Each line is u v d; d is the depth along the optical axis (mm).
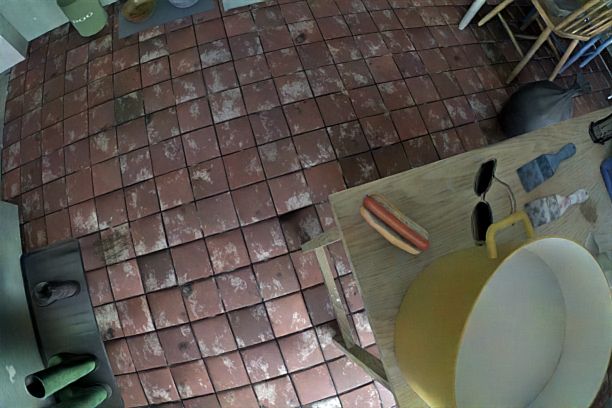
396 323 454
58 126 1233
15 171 1156
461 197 523
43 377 676
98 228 1155
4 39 1094
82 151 1218
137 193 1203
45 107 1248
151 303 1107
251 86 1361
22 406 717
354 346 952
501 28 1633
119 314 1080
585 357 320
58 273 1076
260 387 1072
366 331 1161
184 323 1109
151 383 1027
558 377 346
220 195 1236
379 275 480
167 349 1070
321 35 1466
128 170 1221
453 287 345
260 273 1179
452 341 285
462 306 299
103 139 1241
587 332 334
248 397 1057
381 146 1354
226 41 1411
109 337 1051
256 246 1202
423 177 525
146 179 1226
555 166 547
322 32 1470
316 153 1313
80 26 1270
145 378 1029
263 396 1064
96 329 1025
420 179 523
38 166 1177
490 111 1459
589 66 1692
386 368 447
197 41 1400
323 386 1095
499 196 532
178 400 1027
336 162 1312
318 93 1381
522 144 565
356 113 1378
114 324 1067
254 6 1478
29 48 1322
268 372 1091
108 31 1379
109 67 1328
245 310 1141
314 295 1178
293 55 1419
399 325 440
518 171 549
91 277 1099
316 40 1454
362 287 473
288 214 1244
